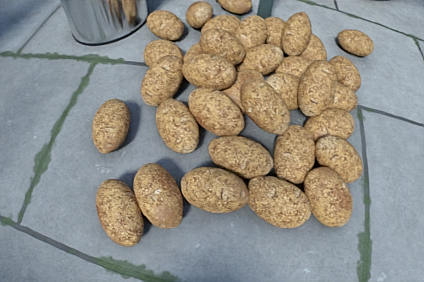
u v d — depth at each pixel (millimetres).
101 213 333
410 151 462
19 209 375
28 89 508
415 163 449
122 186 350
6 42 602
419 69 600
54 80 521
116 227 324
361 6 741
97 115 411
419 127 495
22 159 422
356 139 470
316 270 354
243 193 349
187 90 510
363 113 503
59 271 333
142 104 491
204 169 365
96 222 378
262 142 459
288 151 387
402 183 426
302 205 343
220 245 372
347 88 453
